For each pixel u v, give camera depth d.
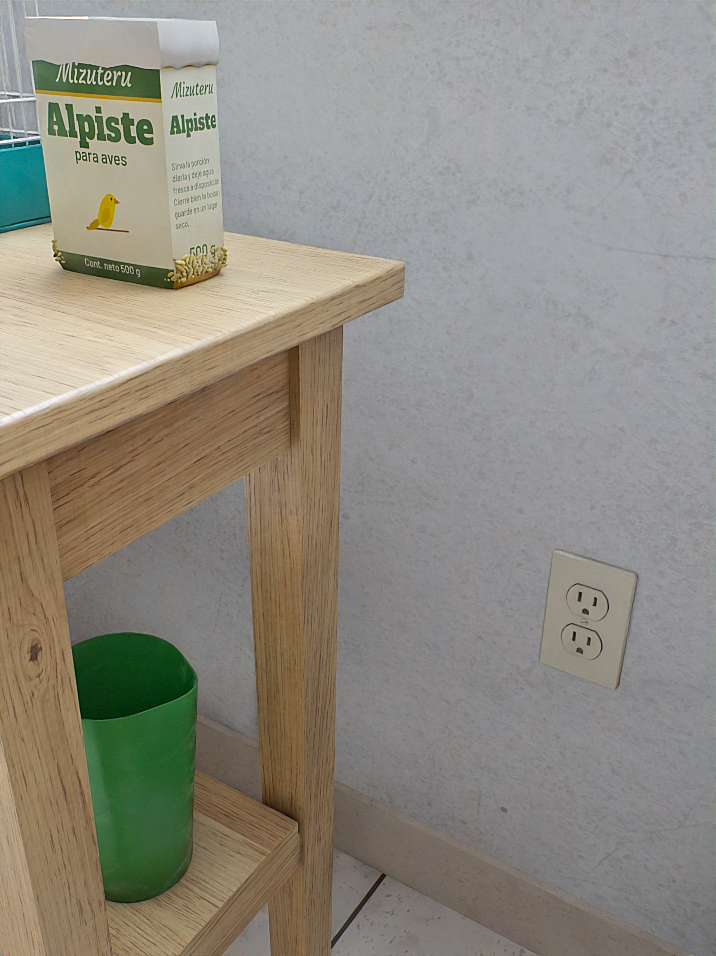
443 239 0.721
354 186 0.746
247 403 0.574
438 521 0.825
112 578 1.121
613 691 0.793
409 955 0.947
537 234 0.680
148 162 0.519
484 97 0.663
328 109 0.733
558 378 0.713
